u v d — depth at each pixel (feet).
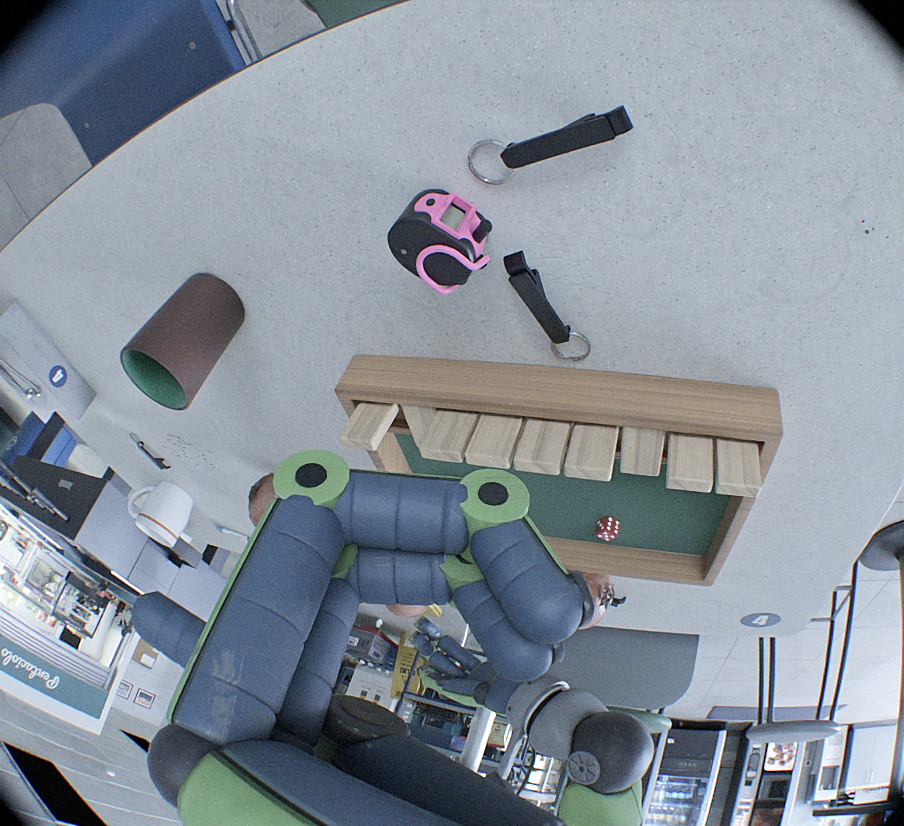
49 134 3.683
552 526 1.600
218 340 1.172
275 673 0.247
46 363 1.800
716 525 1.334
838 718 12.925
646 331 0.957
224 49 1.542
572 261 0.891
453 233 0.798
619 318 0.955
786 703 11.847
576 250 0.870
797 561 1.406
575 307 0.970
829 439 0.984
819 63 0.447
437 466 1.520
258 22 2.618
